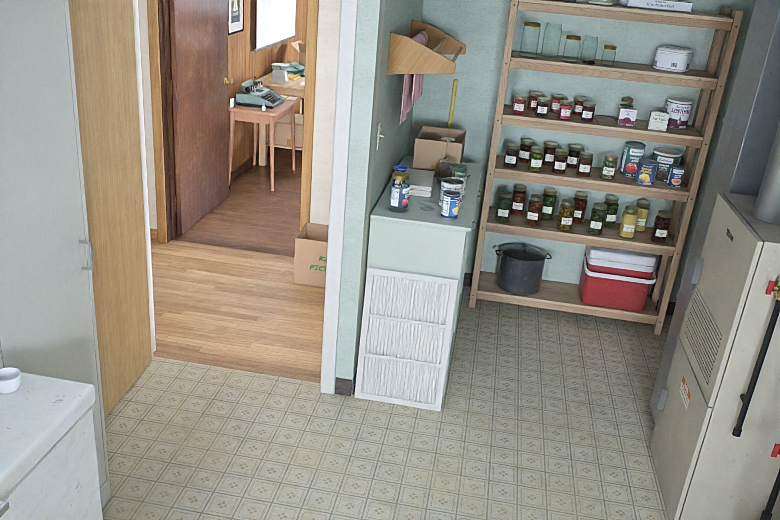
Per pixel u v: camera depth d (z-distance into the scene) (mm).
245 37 6147
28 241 2024
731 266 2550
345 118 2956
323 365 3420
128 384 3345
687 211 4000
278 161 6917
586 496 2963
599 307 4303
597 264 4220
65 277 2232
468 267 4669
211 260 4753
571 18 4013
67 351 2302
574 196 4385
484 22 4094
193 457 2986
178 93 4693
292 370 3638
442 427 3308
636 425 3446
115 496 2749
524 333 4188
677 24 3660
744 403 2503
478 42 4140
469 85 4238
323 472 2966
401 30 3434
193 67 4864
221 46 5289
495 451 3181
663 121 3900
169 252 4814
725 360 2512
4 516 1602
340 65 2879
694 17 3632
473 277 4353
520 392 3623
